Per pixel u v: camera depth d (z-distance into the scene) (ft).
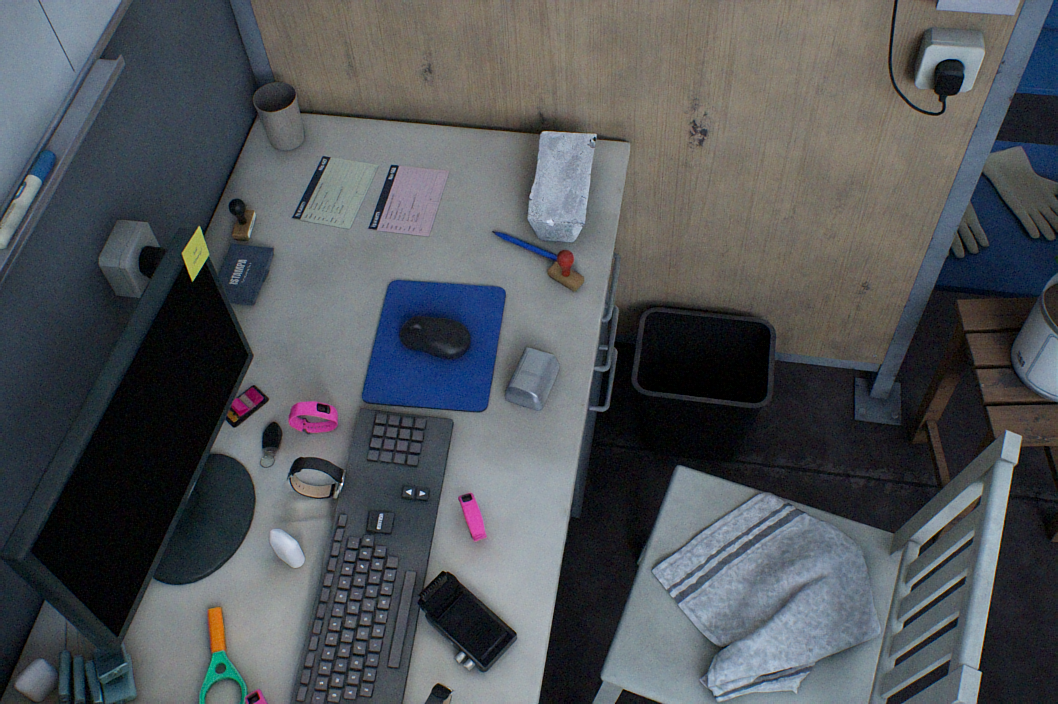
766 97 5.902
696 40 5.672
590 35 5.764
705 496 6.091
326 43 6.128
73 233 4.762
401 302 5.661
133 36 5.067
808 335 7.561
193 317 4.513
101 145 4.903
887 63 5.584
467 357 5.447
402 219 5.996
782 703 5.431
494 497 5.016
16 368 4.463
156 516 4.495
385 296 5.704
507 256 5.818
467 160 6.230
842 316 7.326
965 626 4.360
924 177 6.179
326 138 6.383
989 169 7.932
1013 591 7.189
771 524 5.946
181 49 5.538
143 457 4.309
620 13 5.615
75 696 4.458
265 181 6.211
